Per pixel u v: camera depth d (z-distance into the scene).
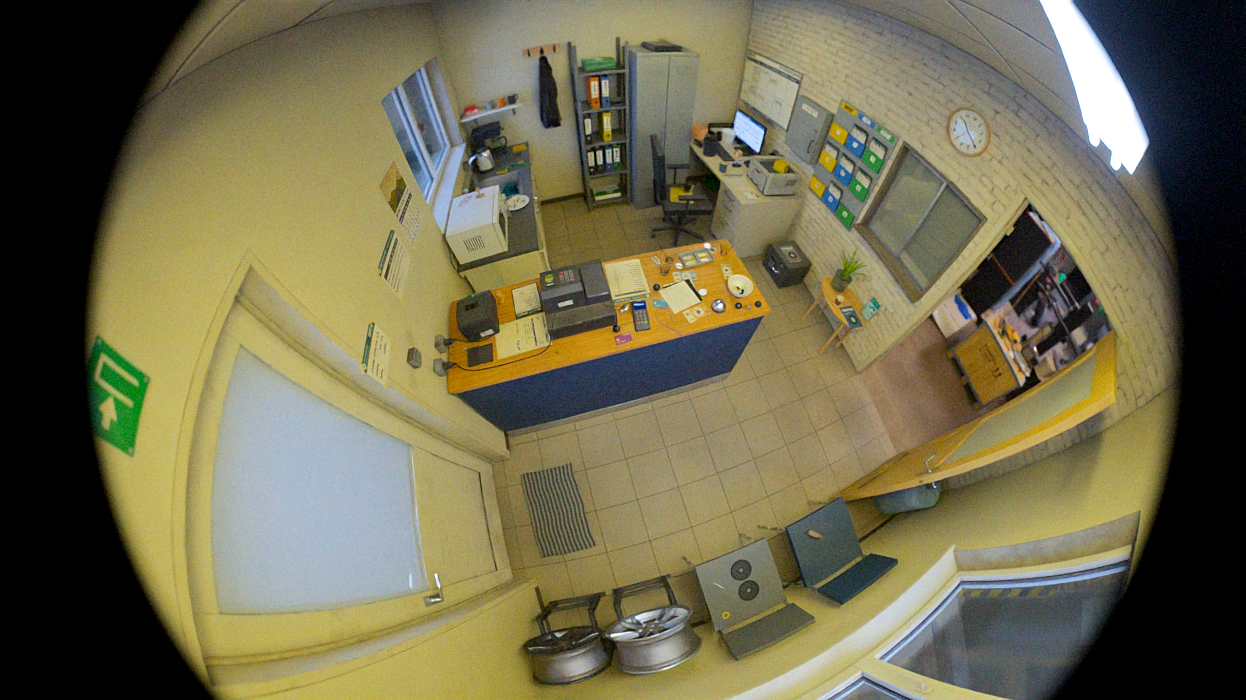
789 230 3.054
